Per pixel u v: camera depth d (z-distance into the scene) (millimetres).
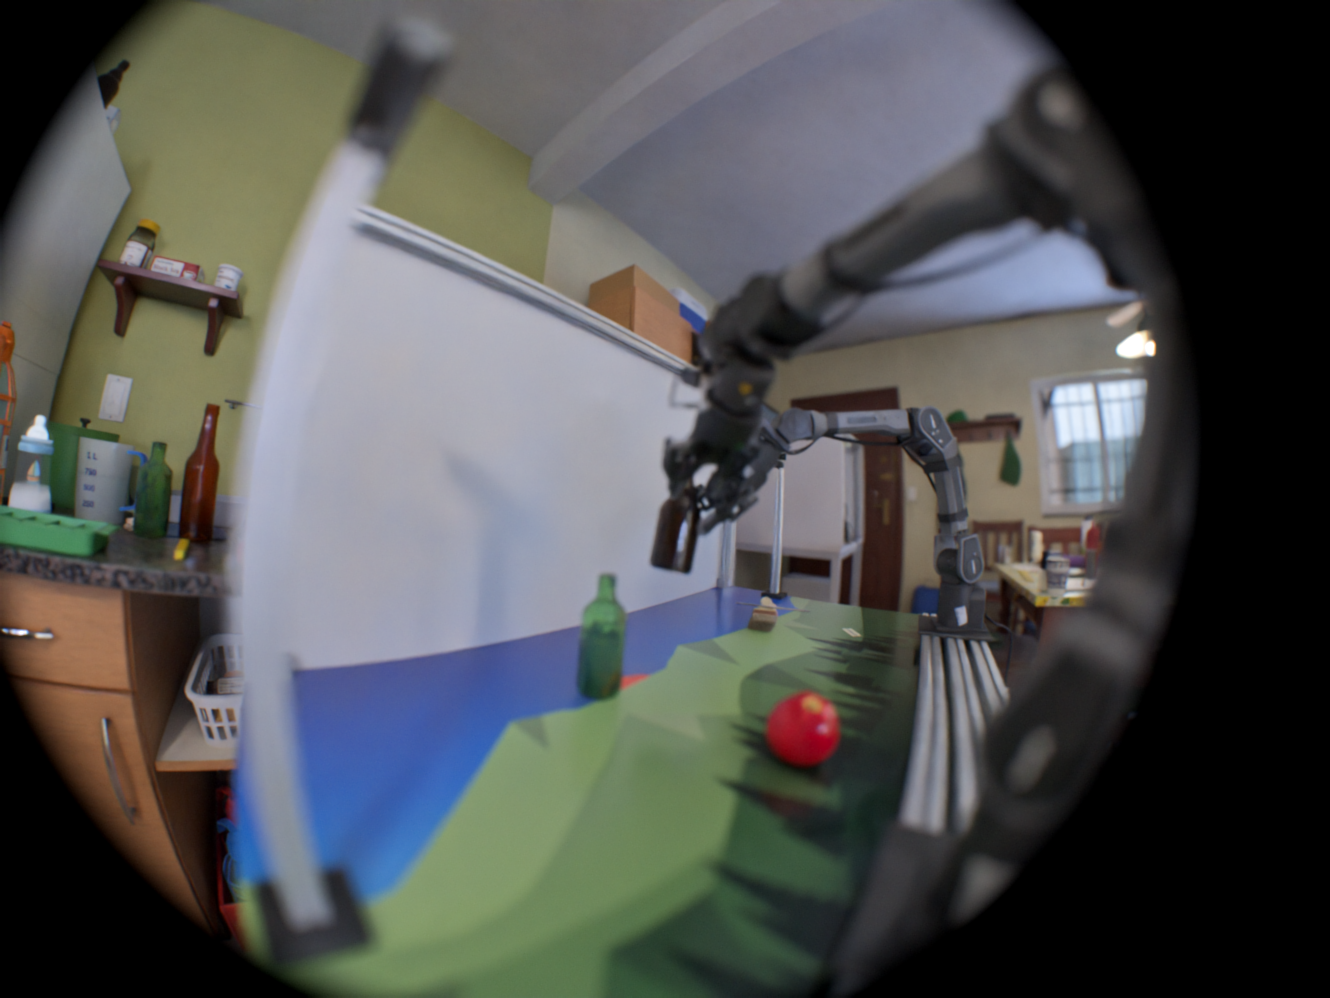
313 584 403
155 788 247
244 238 793
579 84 1147
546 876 165
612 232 1893
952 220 153
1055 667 73
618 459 804
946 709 309
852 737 303
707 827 210
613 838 203
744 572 2747
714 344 386
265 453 125
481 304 597
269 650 117
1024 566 1017
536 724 356
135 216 570
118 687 254
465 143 1296
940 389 2483
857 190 1430
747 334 338
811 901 125
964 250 1566
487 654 525
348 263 452
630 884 160
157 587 302
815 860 159
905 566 2507
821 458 1952
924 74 764
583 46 986
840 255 234
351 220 149
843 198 1506
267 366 126
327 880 119
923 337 2615
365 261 468
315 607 400
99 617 258
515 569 610
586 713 386
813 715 278
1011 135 90
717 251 2120
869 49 766
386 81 131
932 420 543
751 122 1219
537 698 412
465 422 567
